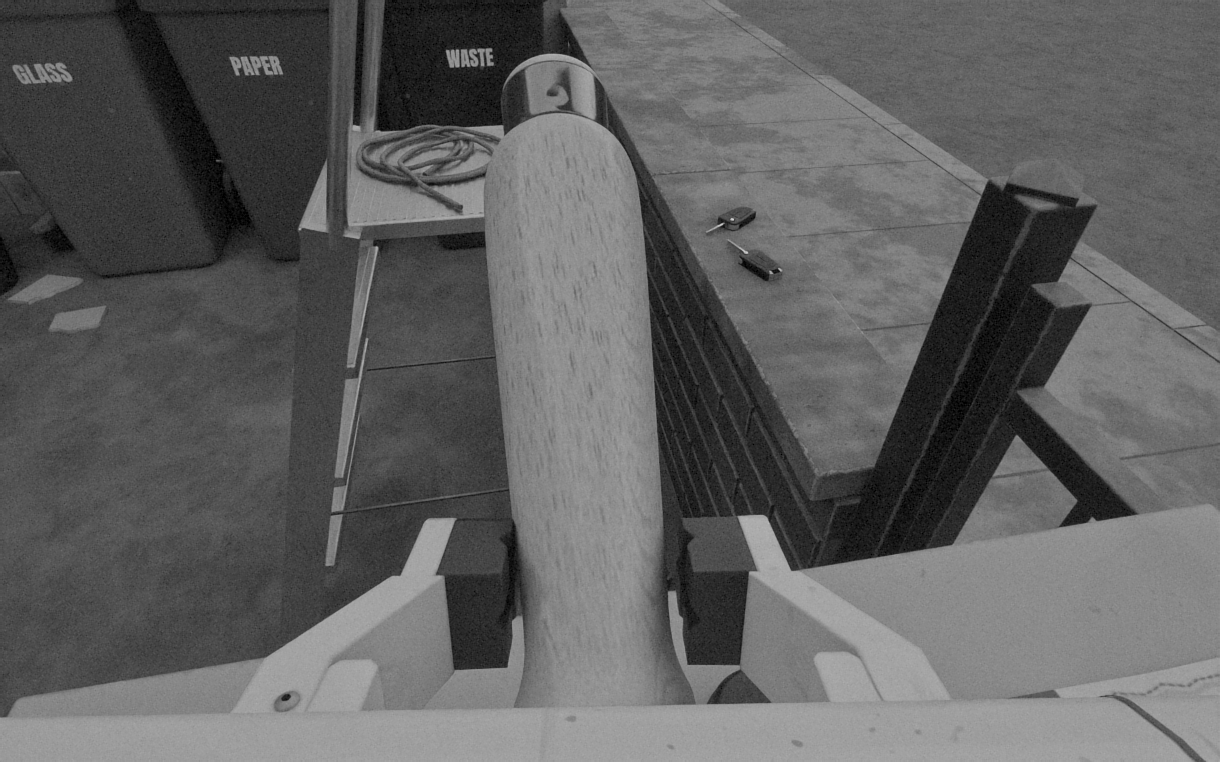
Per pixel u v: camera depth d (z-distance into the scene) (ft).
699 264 3.140
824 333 2.690
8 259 6.662
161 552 4.296
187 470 4.846
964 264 1.570
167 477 4.792
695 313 3.662
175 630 3.881
